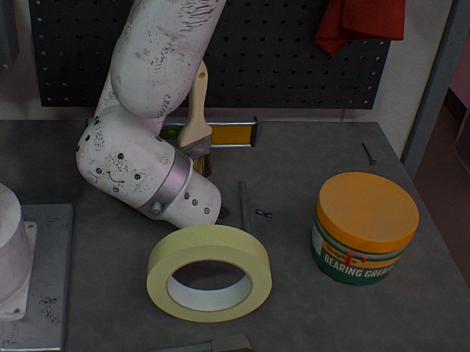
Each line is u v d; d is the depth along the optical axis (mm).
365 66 756
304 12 701
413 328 511
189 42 457
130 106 481
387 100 823
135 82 467
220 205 564
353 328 511
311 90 778
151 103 475
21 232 497
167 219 543
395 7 578
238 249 447
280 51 736
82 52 724
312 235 574
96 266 566
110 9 687
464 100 2404
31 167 695
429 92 803
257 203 656
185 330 506
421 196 2020
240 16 701
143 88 467
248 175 698
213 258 455
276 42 727
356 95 786
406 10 728
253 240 469
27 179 675
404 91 813
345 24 624
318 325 514
